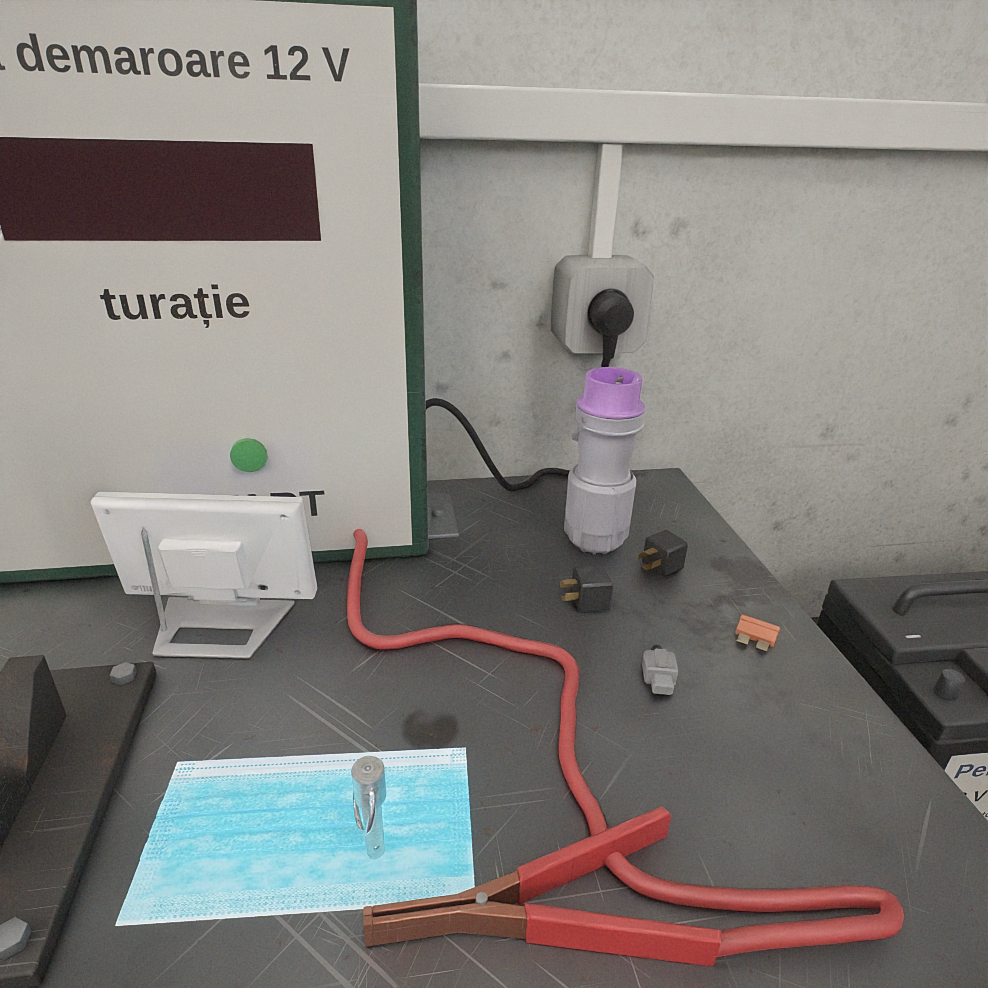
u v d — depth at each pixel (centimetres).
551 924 32.1
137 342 48.8
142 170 43.8
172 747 42.7
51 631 51.7
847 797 40.8
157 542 49.3
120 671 45.7
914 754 43.7
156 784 40.4
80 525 54.8
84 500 53.9
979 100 65.6
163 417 51.7
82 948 32.4
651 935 31.7
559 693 47.5
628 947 32.3
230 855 36.5
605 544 61.5
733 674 49.6
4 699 38.9
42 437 51.0
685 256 68.4
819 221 68.8
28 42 39.9
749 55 60.6
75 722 42.7
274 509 47.6
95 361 49.0
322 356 51.4
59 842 35.8
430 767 41.8
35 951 31.2
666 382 74.7
